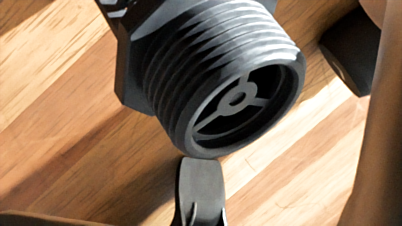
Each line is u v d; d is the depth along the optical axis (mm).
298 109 309
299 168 369
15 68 186
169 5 122
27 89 196
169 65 121
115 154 251
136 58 128
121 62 130
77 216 272
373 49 247
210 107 130
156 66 126
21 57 184
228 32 119
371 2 150
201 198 286
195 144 129
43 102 204
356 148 394
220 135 139
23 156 220
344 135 367
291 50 123
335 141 367
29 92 197
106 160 251
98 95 217
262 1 137
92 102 218
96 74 208
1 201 234
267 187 364
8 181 227
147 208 302
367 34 248
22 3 170
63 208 261
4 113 199
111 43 200
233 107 132
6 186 228
